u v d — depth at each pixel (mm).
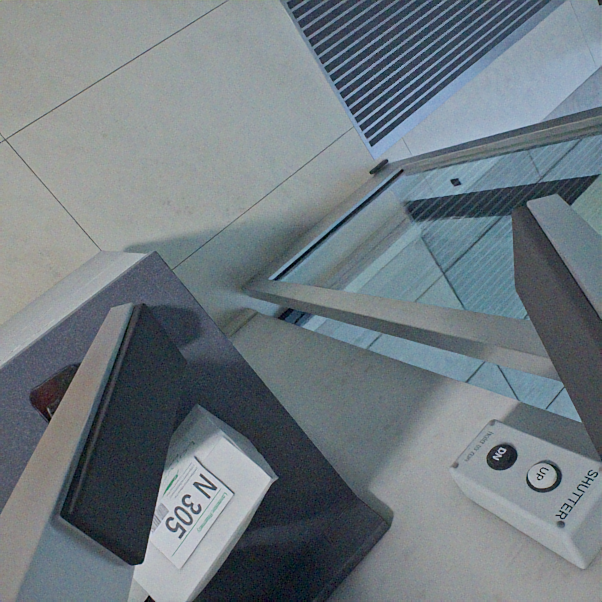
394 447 666
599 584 402
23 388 450
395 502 591
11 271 1239
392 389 772
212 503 408
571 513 409
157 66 1343
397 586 503
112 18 1288
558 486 434
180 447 461
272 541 569
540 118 1950
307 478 581
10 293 1242
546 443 476
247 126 1461
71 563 51
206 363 519
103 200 1314
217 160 1432
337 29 1553
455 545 502
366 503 616
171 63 1358
